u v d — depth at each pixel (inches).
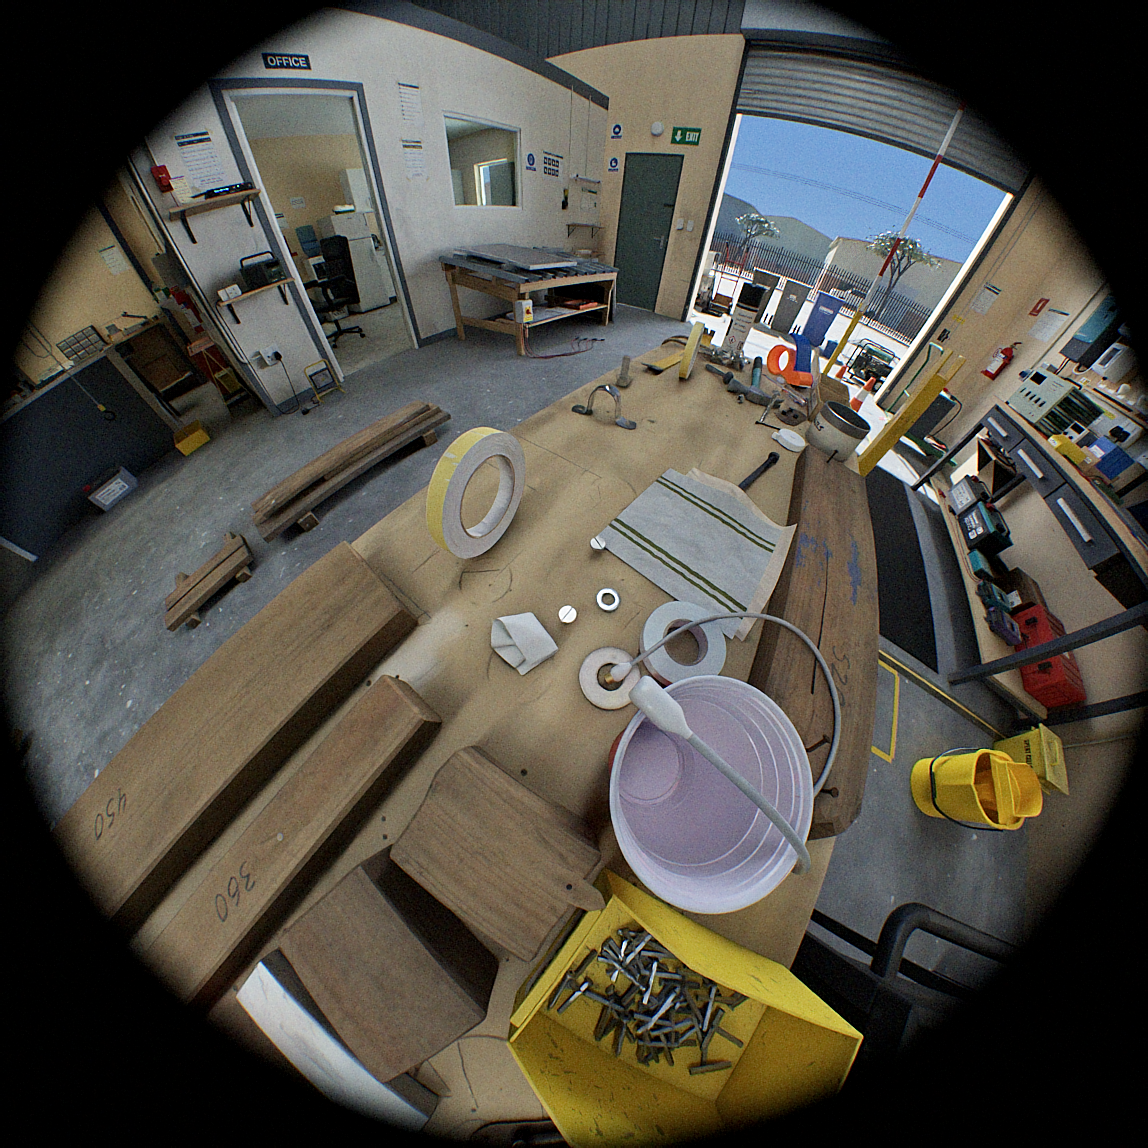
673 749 7.74
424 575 10.76
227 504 49.34
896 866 21.53
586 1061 2.82
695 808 5.83
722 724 5.78
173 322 76.42
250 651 6.97
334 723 7.44
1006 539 39.50
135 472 53.99
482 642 9.48
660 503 13.55
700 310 175.95
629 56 60.70
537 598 10.56
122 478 47.26
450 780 5.63
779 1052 2.48
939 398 66.96
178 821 3.93
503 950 4.68
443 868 4.56
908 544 55.30
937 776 24.10
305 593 8.33
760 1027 3.23
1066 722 21.06
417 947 3.58
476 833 5.06
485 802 5.45
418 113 46.49
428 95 44.14
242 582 39.30
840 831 5.36
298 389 72.68
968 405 75.18
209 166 24.84
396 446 55.60
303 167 80.77
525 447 15.63
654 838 4.78
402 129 47.35
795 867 3.43
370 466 52.73
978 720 31.05
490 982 3.74
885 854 22.66
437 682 8.60
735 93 57.54
